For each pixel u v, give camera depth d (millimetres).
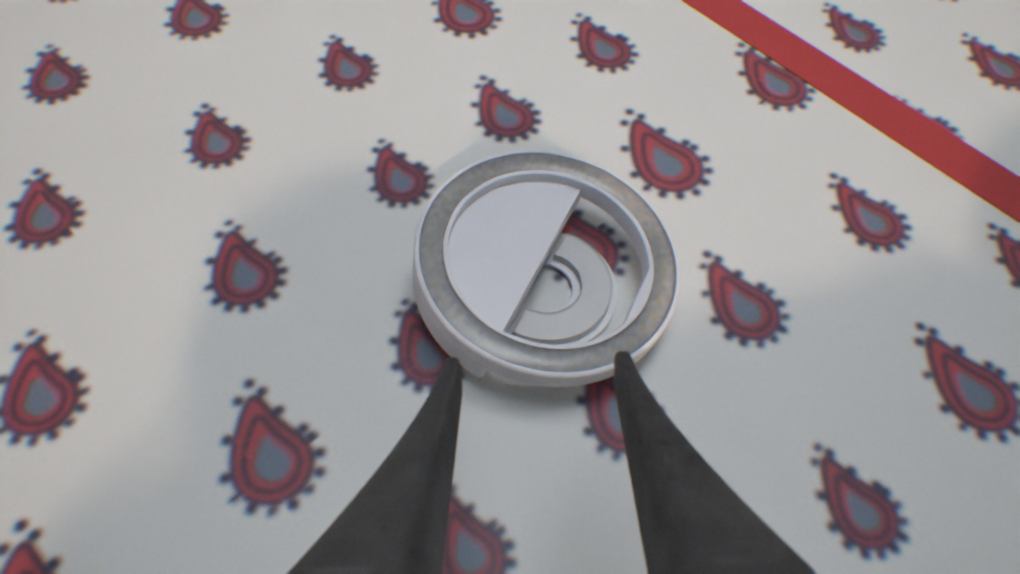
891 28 349
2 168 279
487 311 232
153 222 268
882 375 248
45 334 242
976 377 250
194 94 304
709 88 320
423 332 249
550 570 210
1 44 315
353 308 253
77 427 226
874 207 288
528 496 221
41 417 227
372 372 240
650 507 131
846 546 217
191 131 293
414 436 150
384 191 281
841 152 303
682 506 125
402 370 241
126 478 218
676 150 300
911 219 286
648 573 135
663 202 285
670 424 149
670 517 123
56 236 263
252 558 208
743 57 332
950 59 338
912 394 245
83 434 225
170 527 211
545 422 234
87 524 210
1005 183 298
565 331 246
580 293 254
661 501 128
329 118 300
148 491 216
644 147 300
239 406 232
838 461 231
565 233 274
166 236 265
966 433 238
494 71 320
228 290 254
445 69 319
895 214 287
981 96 326
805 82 325
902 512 223
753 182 292
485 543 213
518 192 257
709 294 263
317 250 265
